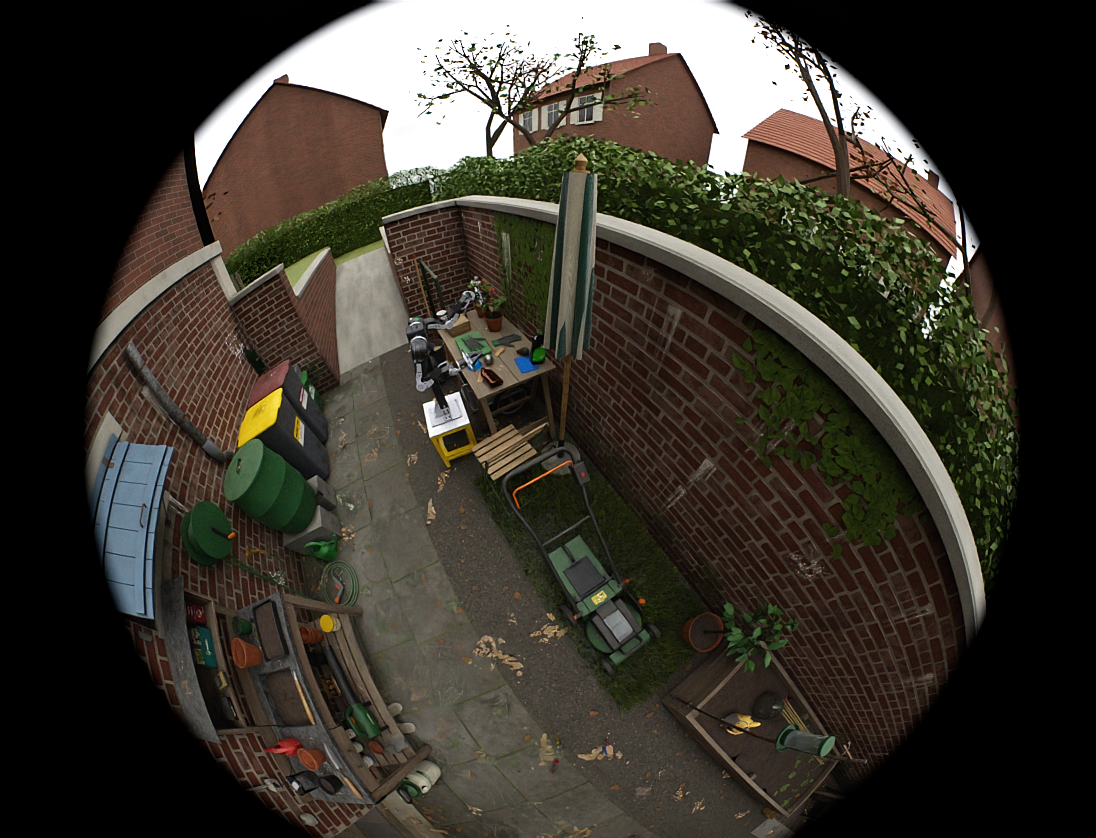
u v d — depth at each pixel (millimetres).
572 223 809
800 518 763
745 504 1015
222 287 1095
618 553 1843
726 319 774
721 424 995
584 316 1135
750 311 652
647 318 1098
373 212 4594
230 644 439
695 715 862
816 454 643
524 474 2224
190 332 722
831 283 861
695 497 1323
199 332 840
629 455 1744
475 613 1575
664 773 780
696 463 1220
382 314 3579
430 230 2271
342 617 1260
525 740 1028
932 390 463
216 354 1100
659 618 1548
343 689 841
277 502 1208
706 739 729
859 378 429
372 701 945
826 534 655
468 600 1625
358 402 2704
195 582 432
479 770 838
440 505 2043
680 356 1041
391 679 1198
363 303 3668
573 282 1016
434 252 2496
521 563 1798
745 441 918
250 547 1060
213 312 1007
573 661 1398
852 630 501
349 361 3127
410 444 2382
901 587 307
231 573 764
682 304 905
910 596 254
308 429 1954
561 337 1207
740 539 1108
